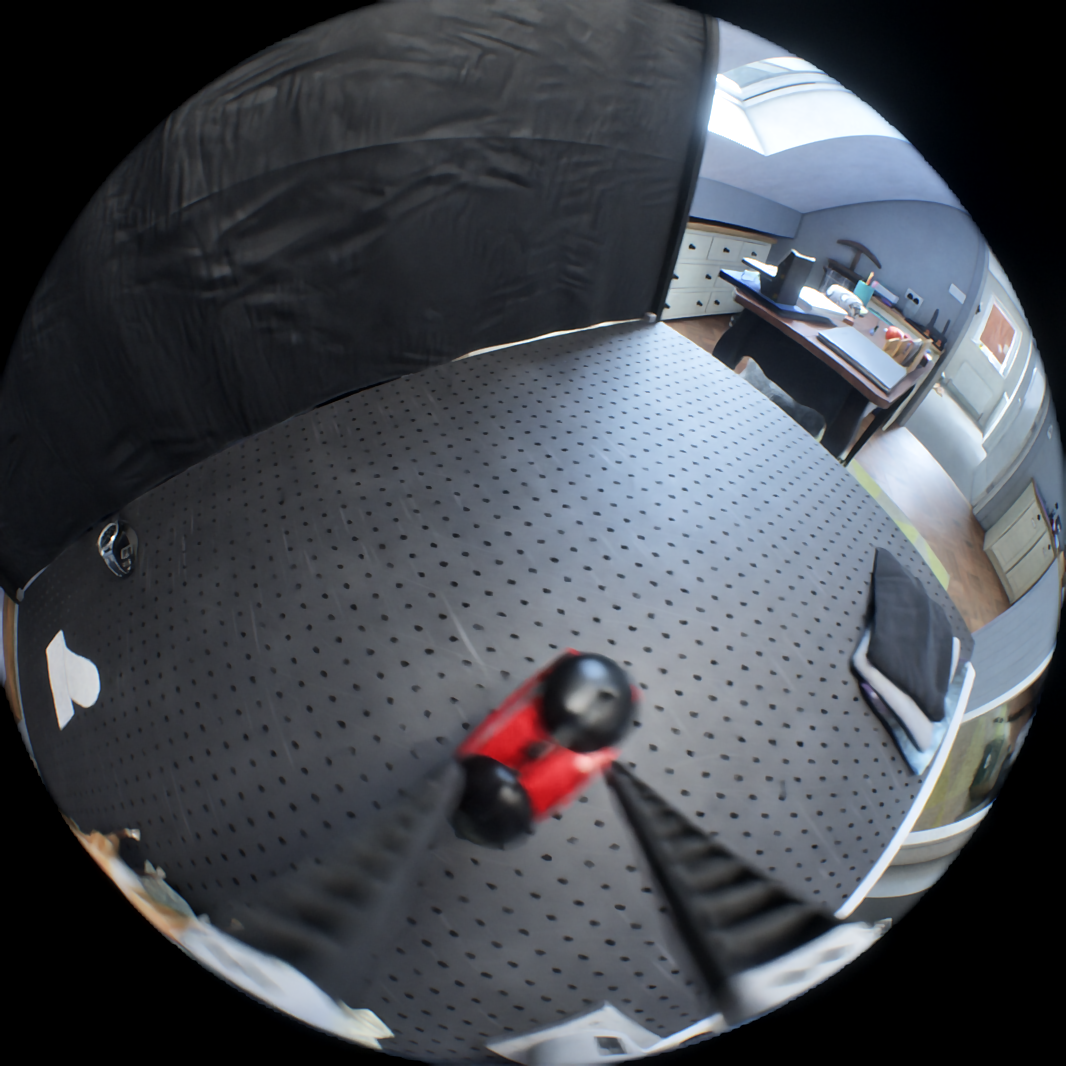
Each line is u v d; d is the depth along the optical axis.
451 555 0.375
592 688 0.145
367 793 0.245
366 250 0.373
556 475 0.442
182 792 0.209
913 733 0.236
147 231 0.186
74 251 0.106
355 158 0.272
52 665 0.222
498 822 0.123
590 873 0.217
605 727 0.137
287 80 0.142
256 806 0.222
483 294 0.518
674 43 0.208
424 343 0.523
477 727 0.284
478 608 0.345
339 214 0.320
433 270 0.439
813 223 1.862
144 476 0.389
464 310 0.522
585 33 0.197
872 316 0.998
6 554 0.205
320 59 0.135
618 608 0.355
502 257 0.478
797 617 0.347
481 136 0.316
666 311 2.229
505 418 0.497
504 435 0.477
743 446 0.497
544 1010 0.134
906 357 0.679
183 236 0.223
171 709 0.253
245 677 0.286
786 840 0.218
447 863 0.219
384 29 0.125
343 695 0.289
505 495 0.421
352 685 0.295
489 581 0.361
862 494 0.464
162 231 0.200
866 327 0.859
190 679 0.275
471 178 0.361
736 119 0.962
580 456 0.462
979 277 0.750
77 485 0.308
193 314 0.300
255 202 0.253
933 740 0.229
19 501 0.210
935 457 1.881
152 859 0.149
